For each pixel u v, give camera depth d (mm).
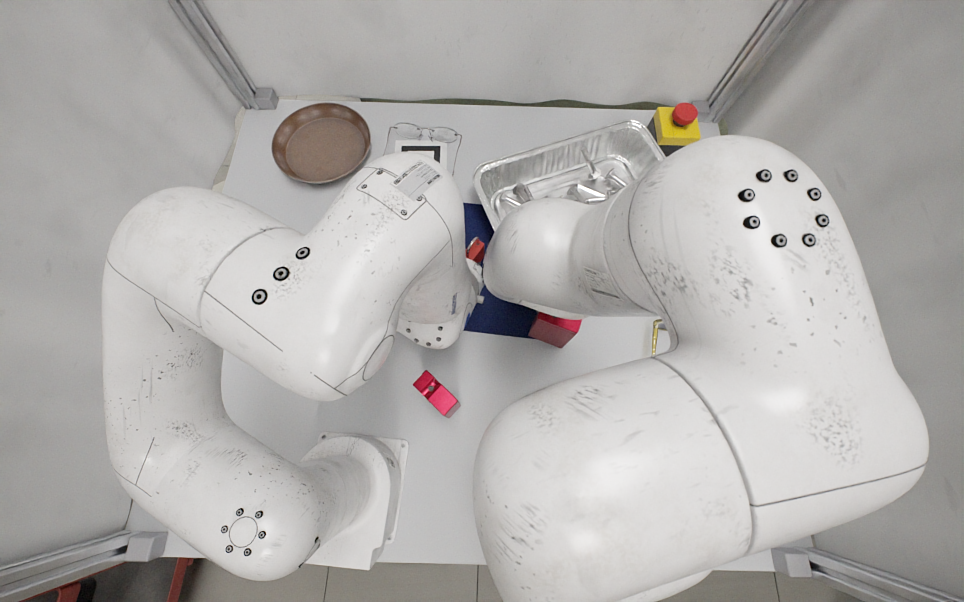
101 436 500
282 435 564
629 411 139
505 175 680
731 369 145
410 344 611
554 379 596
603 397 146
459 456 558
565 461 132
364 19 627
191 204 217
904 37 436
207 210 216
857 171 493
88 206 473
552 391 160
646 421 136
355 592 1168
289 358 193
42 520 425
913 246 424
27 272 407
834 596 1180
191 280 200
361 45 670
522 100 771
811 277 135
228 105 733
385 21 628
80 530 464
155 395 272
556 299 280
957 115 391
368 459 485
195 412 307
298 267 201
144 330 240
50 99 430
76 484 465
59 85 443
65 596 725
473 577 1185
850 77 502
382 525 462
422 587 1174
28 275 407
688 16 621
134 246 208
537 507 129
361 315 201
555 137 750
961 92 387
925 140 419
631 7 602
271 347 194
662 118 700
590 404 145
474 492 161
